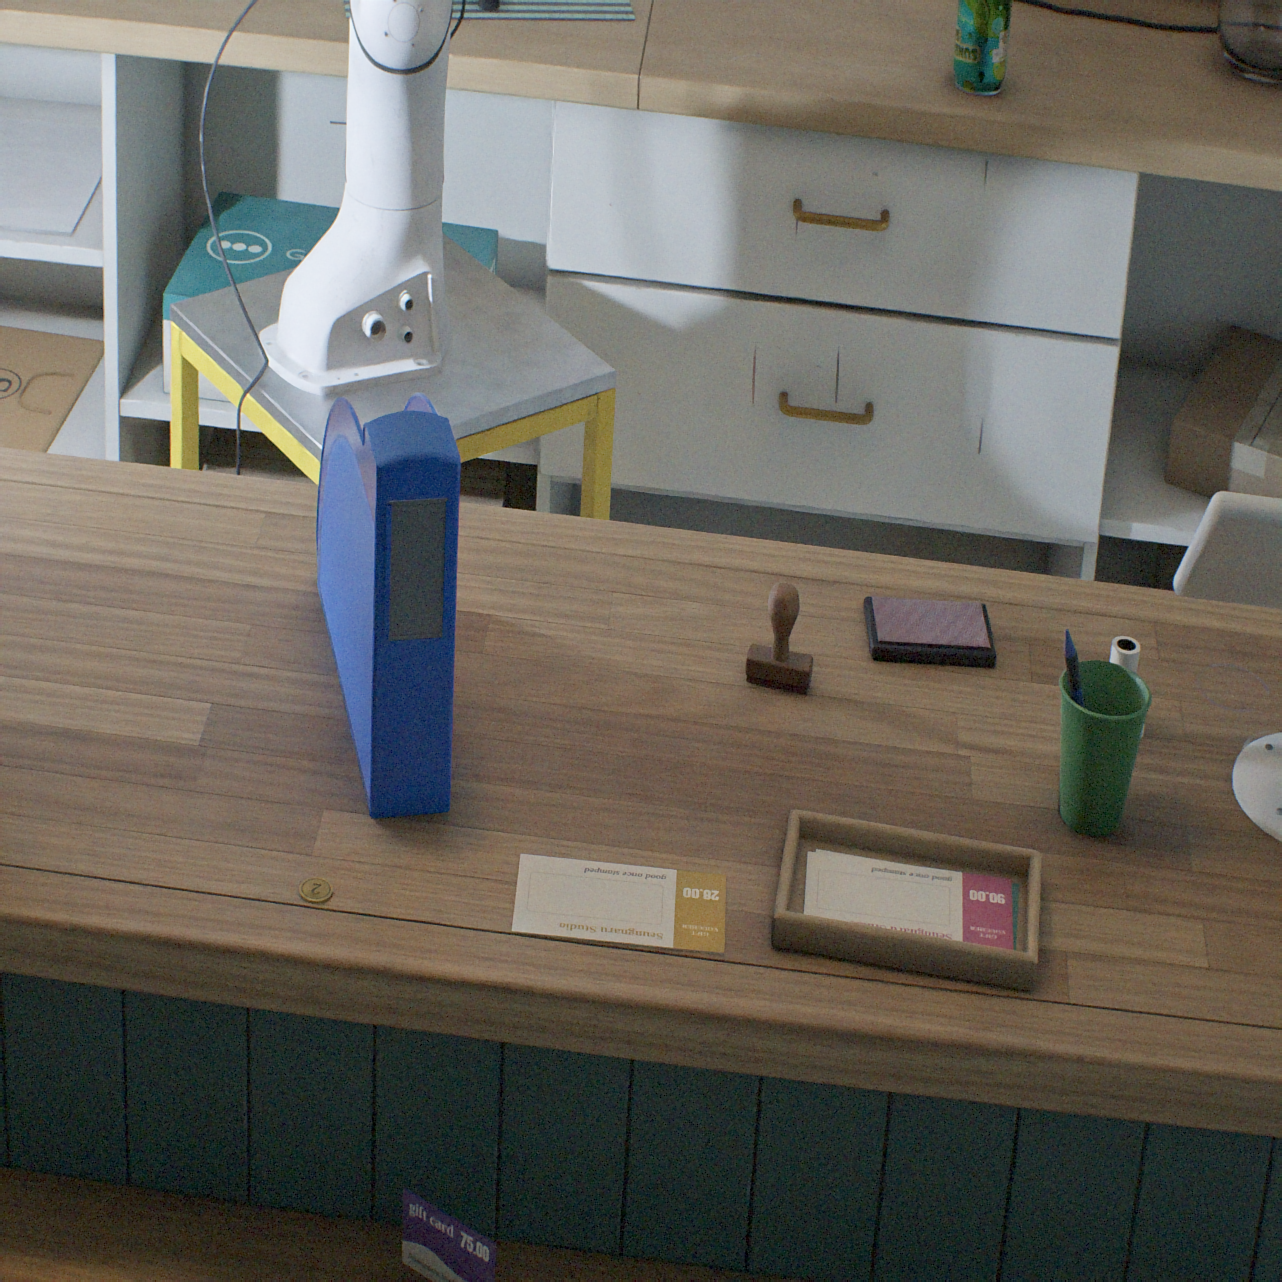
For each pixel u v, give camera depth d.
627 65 3.525
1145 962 2.175
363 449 2.198
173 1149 2.215
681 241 3.603
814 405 3.668
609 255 3.617
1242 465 3.747
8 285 4.169
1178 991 2.150
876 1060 2.097
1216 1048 2.100
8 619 2.424
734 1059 2.107
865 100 3.498
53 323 4.120
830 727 2.391
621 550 2.586
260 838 2.214
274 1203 2.225
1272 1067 2.088
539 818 2.262
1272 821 2.318
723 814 2.285
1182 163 3.485
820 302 3.641
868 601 2.526
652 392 3.680
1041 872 2.255
